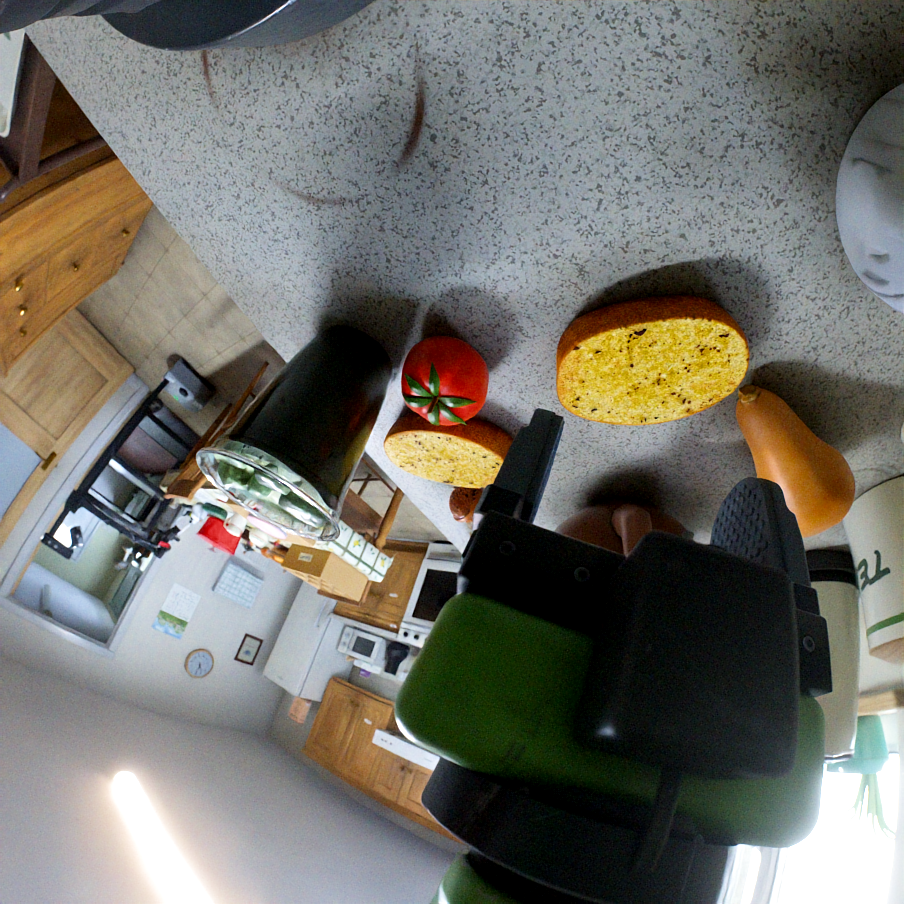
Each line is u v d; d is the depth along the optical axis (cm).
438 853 170.1
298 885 98.3
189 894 60.4
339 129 13.2
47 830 50.4
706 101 8.0
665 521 24.7
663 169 10.8
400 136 13.0
